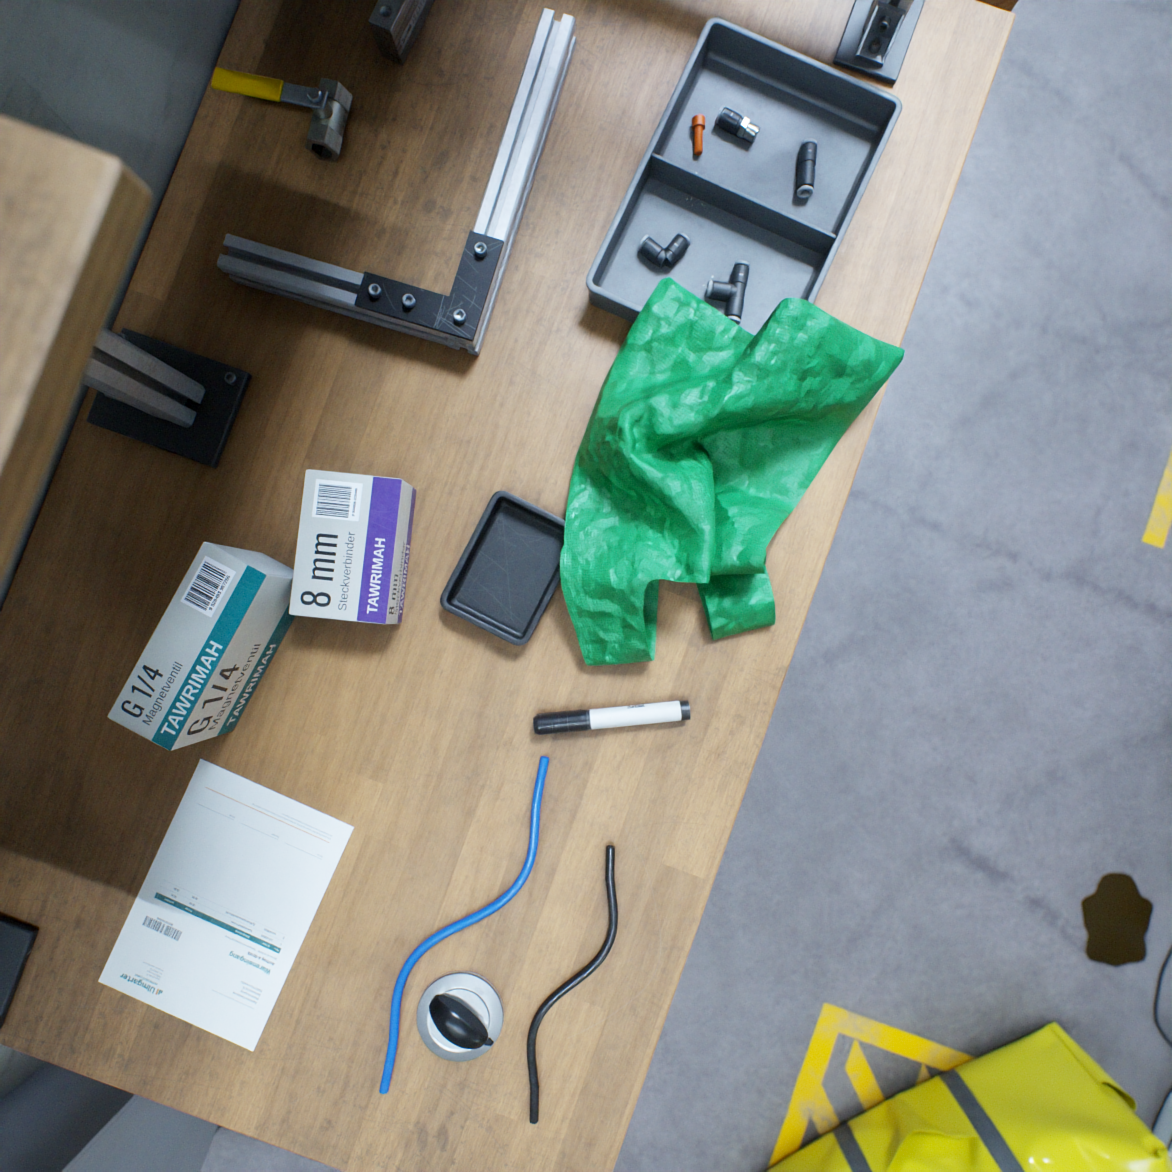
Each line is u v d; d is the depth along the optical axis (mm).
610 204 588
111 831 567
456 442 580
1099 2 1528
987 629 1476
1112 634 1476
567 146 590
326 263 556
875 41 580
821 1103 1438
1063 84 1521
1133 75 1522
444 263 586
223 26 592
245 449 580
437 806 569
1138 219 1510
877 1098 1438
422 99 591
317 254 586
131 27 511
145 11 518
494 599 571
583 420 581
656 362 543
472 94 591
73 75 482
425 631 574
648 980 564
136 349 488
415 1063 561
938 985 1448
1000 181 1512
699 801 570
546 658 574
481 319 557
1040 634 1476
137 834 567
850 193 584
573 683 573
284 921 565
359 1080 561
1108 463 1490
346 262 586
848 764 1464
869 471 1488
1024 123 1517
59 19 460
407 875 567
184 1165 1215
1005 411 1494
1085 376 1497
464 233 587
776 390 495
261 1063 561
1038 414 1494
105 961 564
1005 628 1476
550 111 580
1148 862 1459
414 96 591
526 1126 560
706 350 540
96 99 505
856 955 1450
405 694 572
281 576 515
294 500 578
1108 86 1521
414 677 573
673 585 576
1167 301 1504
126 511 577
